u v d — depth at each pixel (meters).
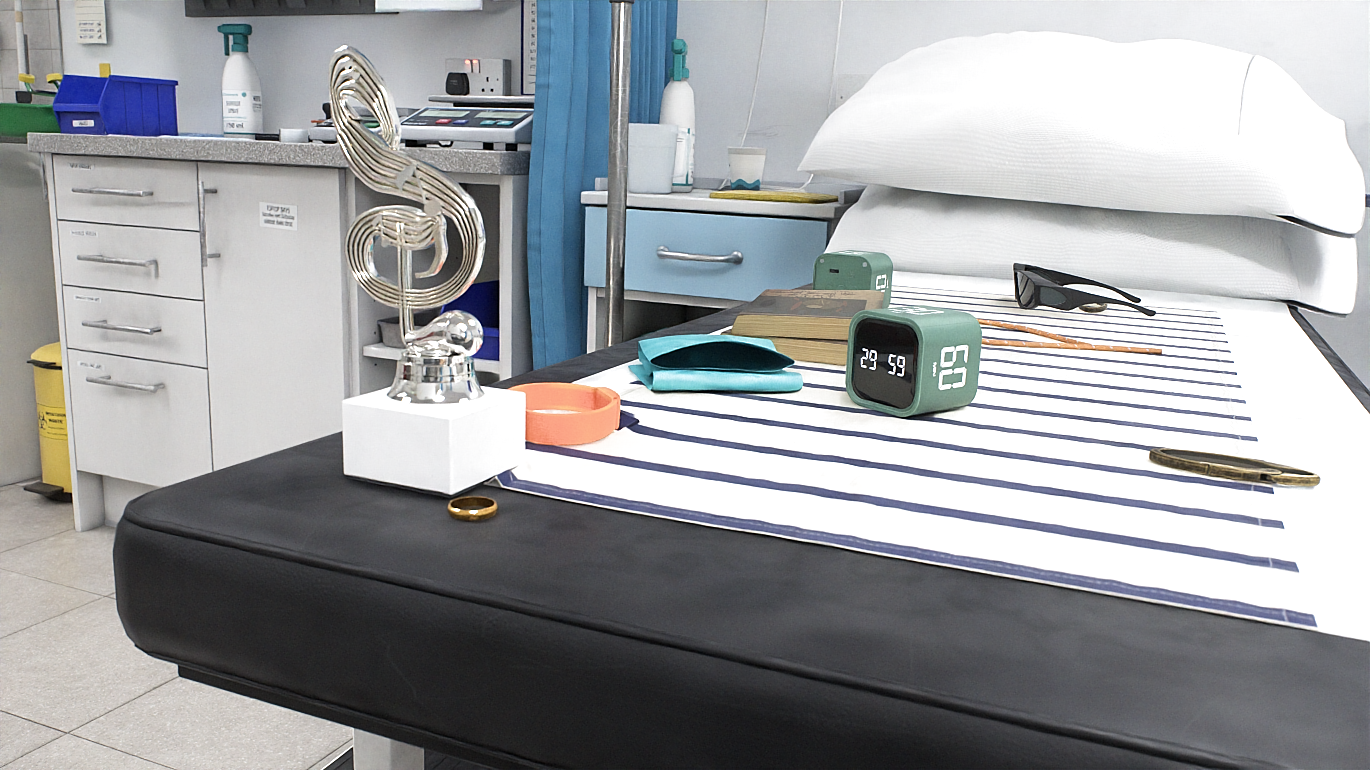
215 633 0.456
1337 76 1.771
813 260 1.700
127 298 2.360
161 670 1.916
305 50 2.564
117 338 2.393
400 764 0.632
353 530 0.446
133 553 0.470
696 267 1.779
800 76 2.116
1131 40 1.880
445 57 2.419
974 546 0.447
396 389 0.501
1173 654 0.357
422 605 0.414
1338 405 0.752
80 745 1.672
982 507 0.498
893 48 2.038
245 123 2.545
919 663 0.352
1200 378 0.826
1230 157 1.222
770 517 0.472
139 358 2.389
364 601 0.423
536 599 0.400
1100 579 0.417
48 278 2.909
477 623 0.404
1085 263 1.362
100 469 2.488
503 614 0.401
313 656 0.436
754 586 0.401
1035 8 1.931
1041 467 0.568
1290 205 1.205
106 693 1.830
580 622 0.387
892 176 1.407
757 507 0.486
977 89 1.385
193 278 2.275
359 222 0.514
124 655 1.965
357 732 0.633
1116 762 0.321
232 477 0.504
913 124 1.380
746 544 0.443
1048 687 0.338
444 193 0.491
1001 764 0.333
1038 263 1.384
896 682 0.349
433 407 0.492
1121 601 0.399
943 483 0.533
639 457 0.558
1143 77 1.342
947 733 0.339
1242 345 0.996
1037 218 1.390
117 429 2.443
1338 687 0.338
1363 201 1.246
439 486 0.484
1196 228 1.322
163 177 2.259
